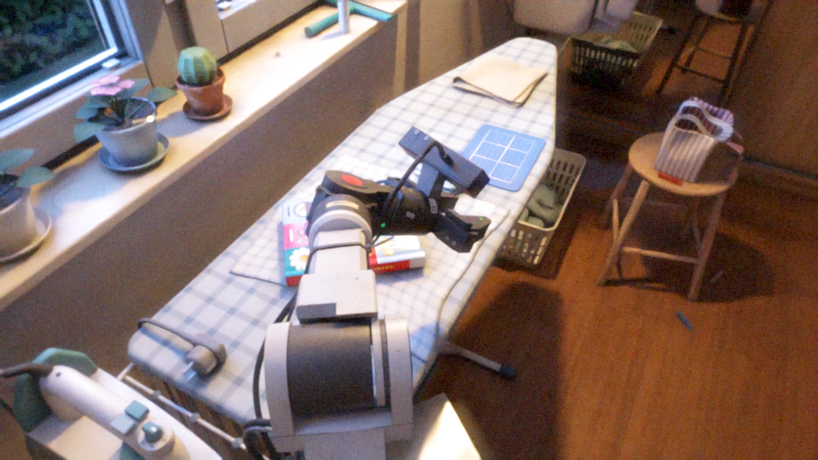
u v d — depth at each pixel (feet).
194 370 2.434
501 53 4.597
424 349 2.529
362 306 1.267
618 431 5.321
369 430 1.236
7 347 2.559
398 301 2.731
